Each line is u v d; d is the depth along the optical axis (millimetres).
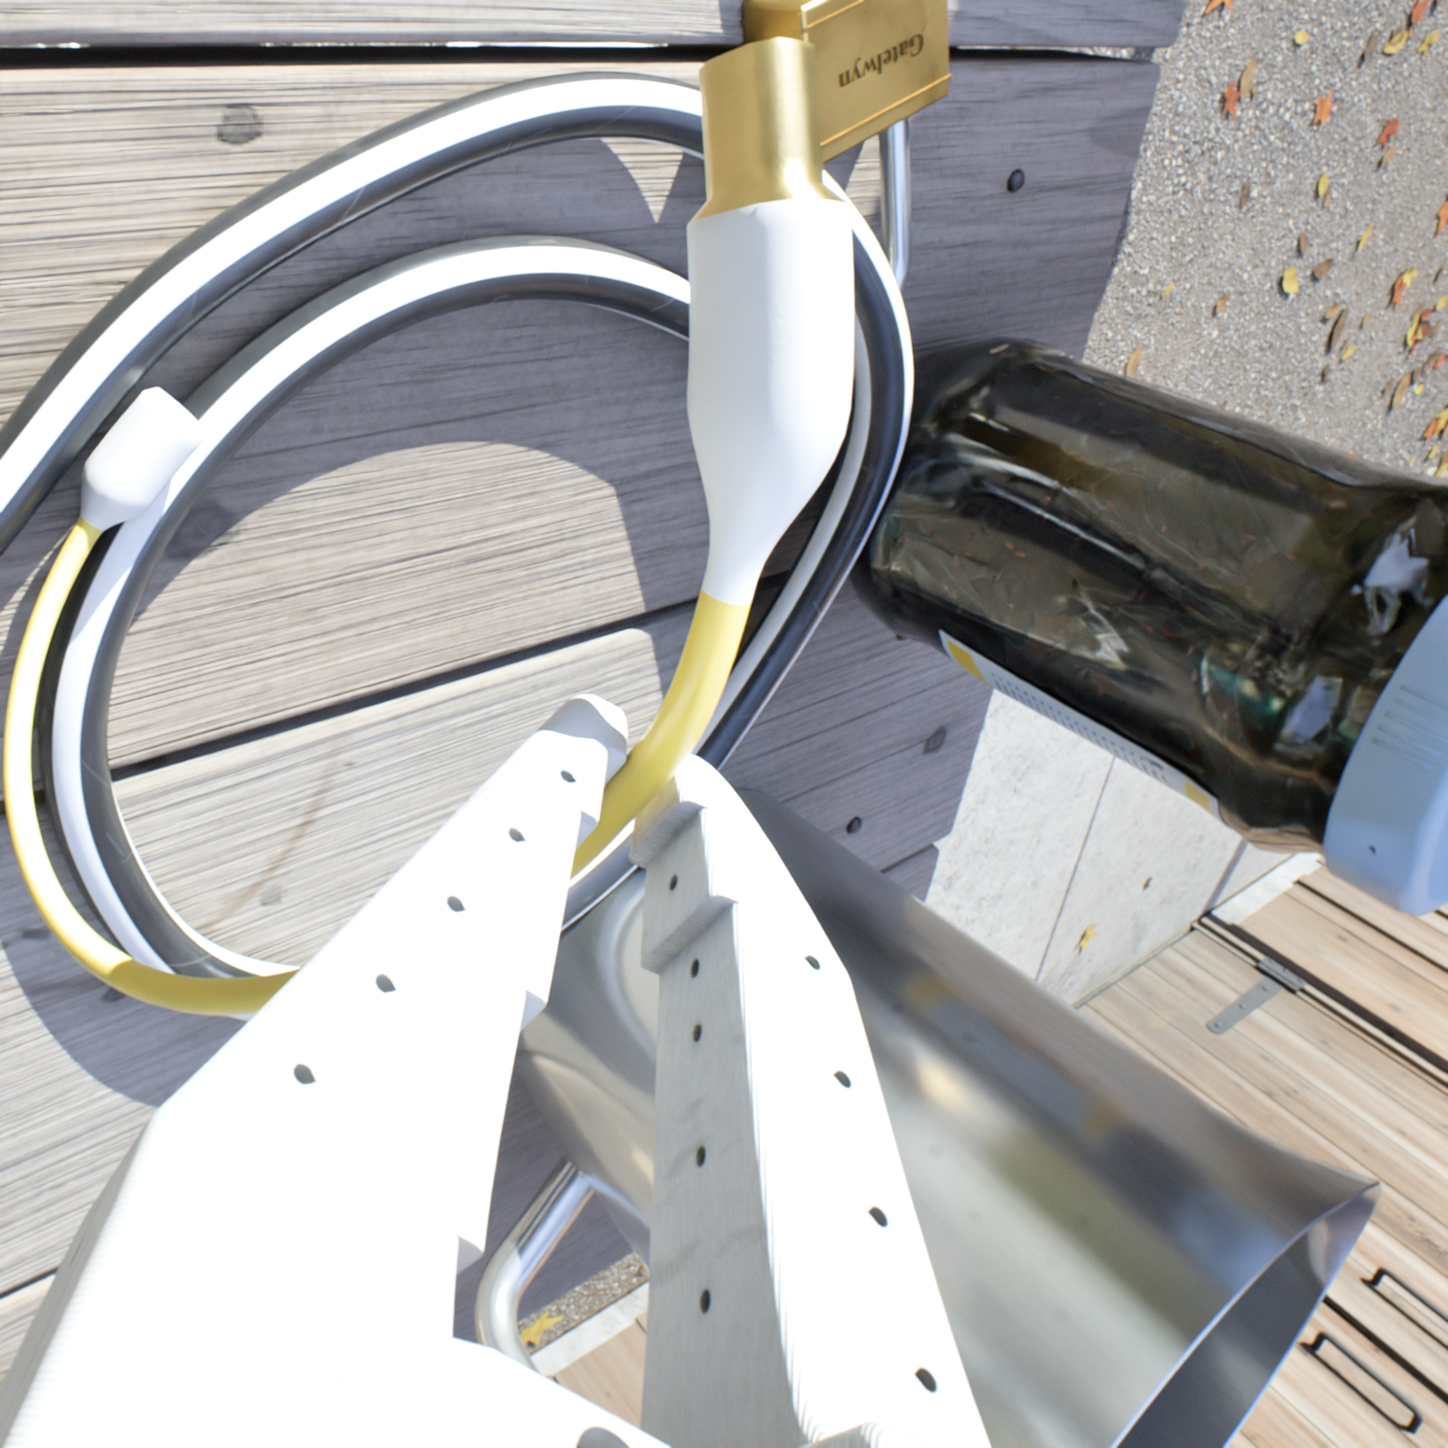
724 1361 82
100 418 215
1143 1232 242
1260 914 3323
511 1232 343
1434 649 230
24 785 200
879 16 271
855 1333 79
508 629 306
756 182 102
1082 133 357
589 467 300
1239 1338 305
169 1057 298
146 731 260
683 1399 84
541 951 94
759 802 375
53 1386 58
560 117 241
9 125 203
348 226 243
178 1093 75
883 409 301
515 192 260
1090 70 349
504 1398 58
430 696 301
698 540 331
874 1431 65
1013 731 2299
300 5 222
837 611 378
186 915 285
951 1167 262
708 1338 84
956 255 346
